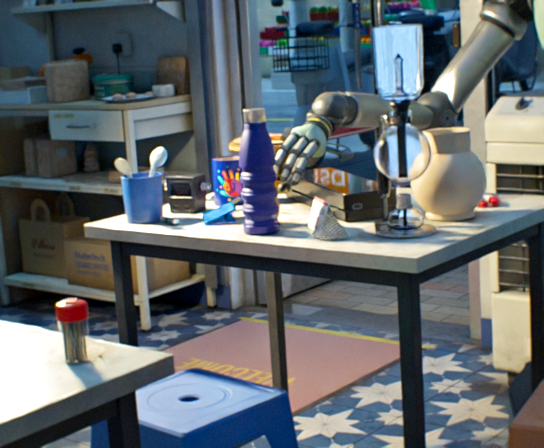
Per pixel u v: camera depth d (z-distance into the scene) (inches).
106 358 55.86
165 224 90.65
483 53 104.28
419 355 77.20
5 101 177.37
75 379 52.87
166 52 175.95
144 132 164.89
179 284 173.34
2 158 186.51
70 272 176.89
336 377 140.92
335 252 77.38
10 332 61.64
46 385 52.25
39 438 51.51
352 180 92.63
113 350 57.13
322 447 119.37
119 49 179.69
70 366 54.91
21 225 186.41
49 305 186.33
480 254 83.52
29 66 196.48
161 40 176.15
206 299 179.82
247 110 82.72
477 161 84.34
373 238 80.31
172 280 173.56
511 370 131.73
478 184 83.80
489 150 128.22
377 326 162.66
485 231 80.55
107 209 190.55
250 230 83.85
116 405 55.23
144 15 177.42
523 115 125.58
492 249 84.95
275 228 84.02
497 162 128.01
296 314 171.44
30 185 176.96
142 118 163.20
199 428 77.99
